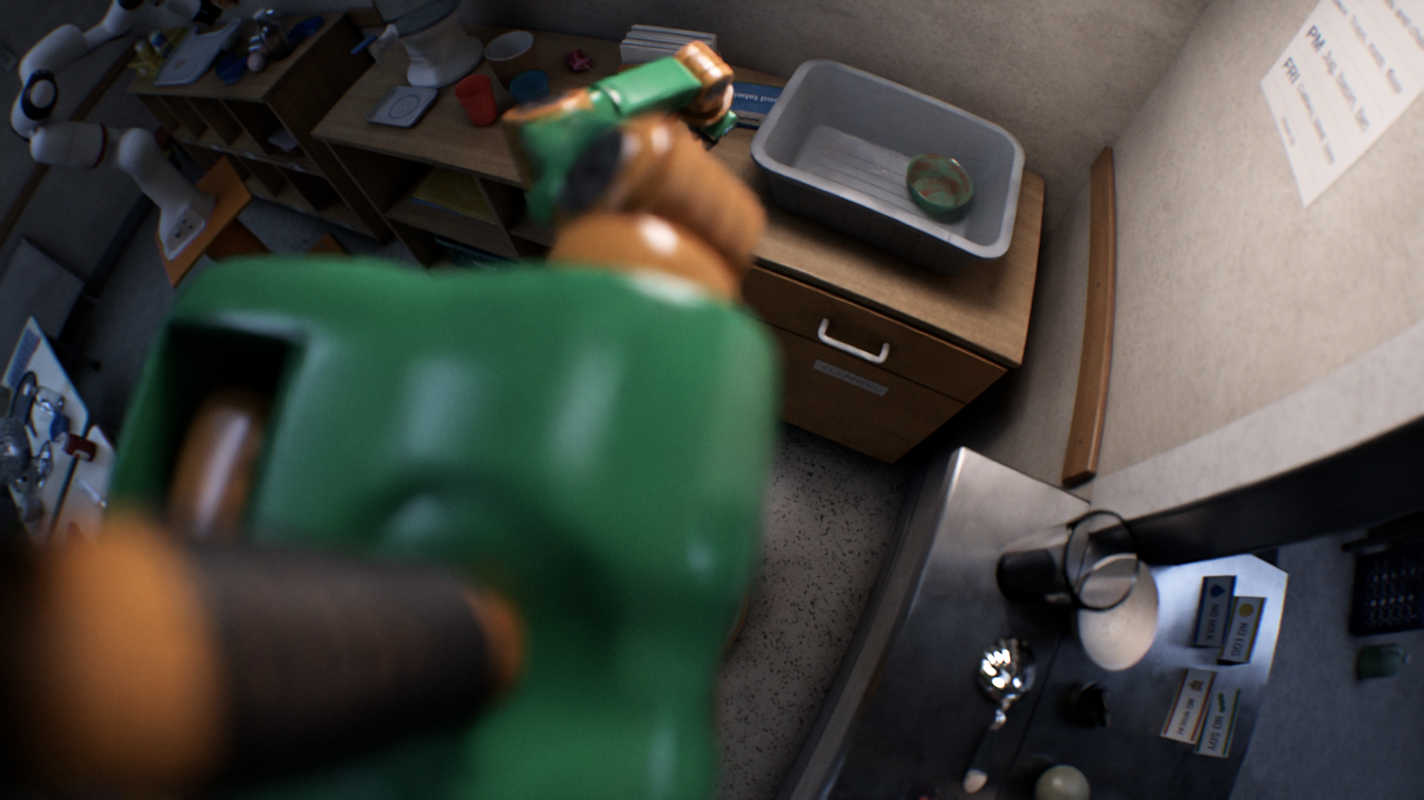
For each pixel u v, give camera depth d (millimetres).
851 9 790
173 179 1000
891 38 809
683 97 487
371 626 78
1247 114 360
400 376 166
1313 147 252
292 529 150
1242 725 416
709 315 171
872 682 518
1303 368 262
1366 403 179
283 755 50
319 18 1151
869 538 1430
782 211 877
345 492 154
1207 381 400
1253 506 306
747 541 165
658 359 161
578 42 1064
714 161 229
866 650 1202
